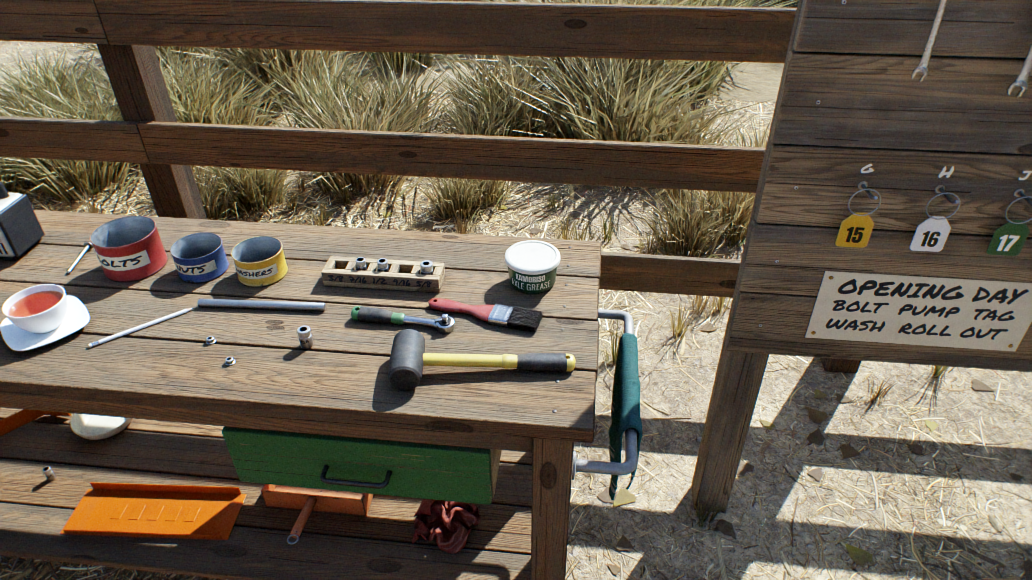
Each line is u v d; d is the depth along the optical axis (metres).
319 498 1.678
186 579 1.863
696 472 2.015
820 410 2.327
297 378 1.231
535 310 1.351
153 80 2.170
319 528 1.671
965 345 1.544
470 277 1.467
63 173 3.435
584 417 1.153
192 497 1.741
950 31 1.177
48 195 3.463
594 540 1.946
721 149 2.010
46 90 3.638
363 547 1.630
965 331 1.522
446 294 1.421
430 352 1.281
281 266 1.457
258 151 2.186
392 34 1.923
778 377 2.452
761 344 1.611
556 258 1.402
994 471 2.123
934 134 1.282
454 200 3.322
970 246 1.405
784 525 1.979
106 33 2.016
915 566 1.876
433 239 1.584
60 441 1.892
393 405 1.177
